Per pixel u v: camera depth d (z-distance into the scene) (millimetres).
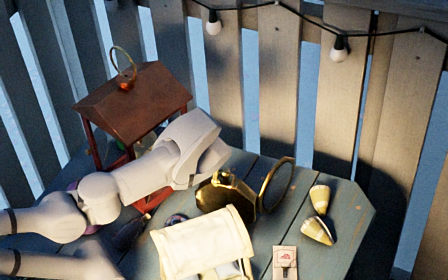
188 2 1510
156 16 1574
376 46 1300
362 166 1555
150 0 1547
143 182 1079
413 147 1398
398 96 1328
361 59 1317
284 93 1507
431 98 1286
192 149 1065
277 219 1353
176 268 1155
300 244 1300
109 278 1172
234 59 1523
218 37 1504
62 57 1899
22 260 1091
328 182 1391
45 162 2003
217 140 1147
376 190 1554
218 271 1236
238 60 1518
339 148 1528
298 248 1295
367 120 1447
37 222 1041
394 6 1170
